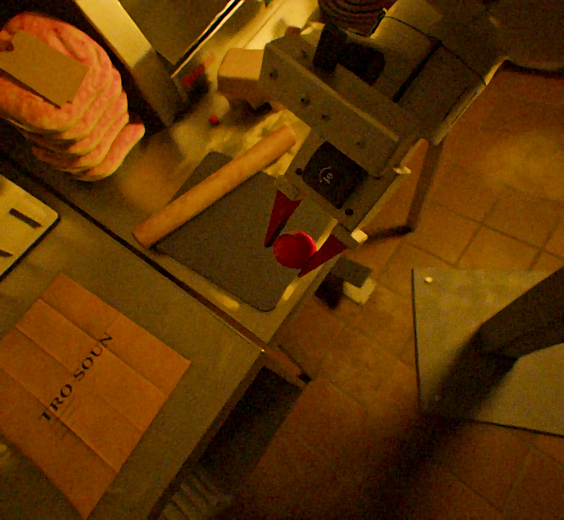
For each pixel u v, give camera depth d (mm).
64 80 548
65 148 615
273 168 645
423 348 1271
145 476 485
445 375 1227
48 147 623
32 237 666
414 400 1228
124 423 513
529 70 1659
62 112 549
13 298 638
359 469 1181
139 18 630
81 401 538
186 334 551
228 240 598
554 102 1573
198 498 930
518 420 1146
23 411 549
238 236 598
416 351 1285
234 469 1111
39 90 542
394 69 237
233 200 629
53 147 618
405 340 1307
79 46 561
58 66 548
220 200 634
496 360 1218
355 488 1164
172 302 578
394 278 1402
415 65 235
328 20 667
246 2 735
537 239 1362
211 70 745
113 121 640
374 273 1425
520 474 1113
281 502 1187
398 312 1349
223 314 1476
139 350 552
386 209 1525
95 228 667
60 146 615
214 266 583
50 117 546
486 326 1209
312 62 192
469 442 1157
